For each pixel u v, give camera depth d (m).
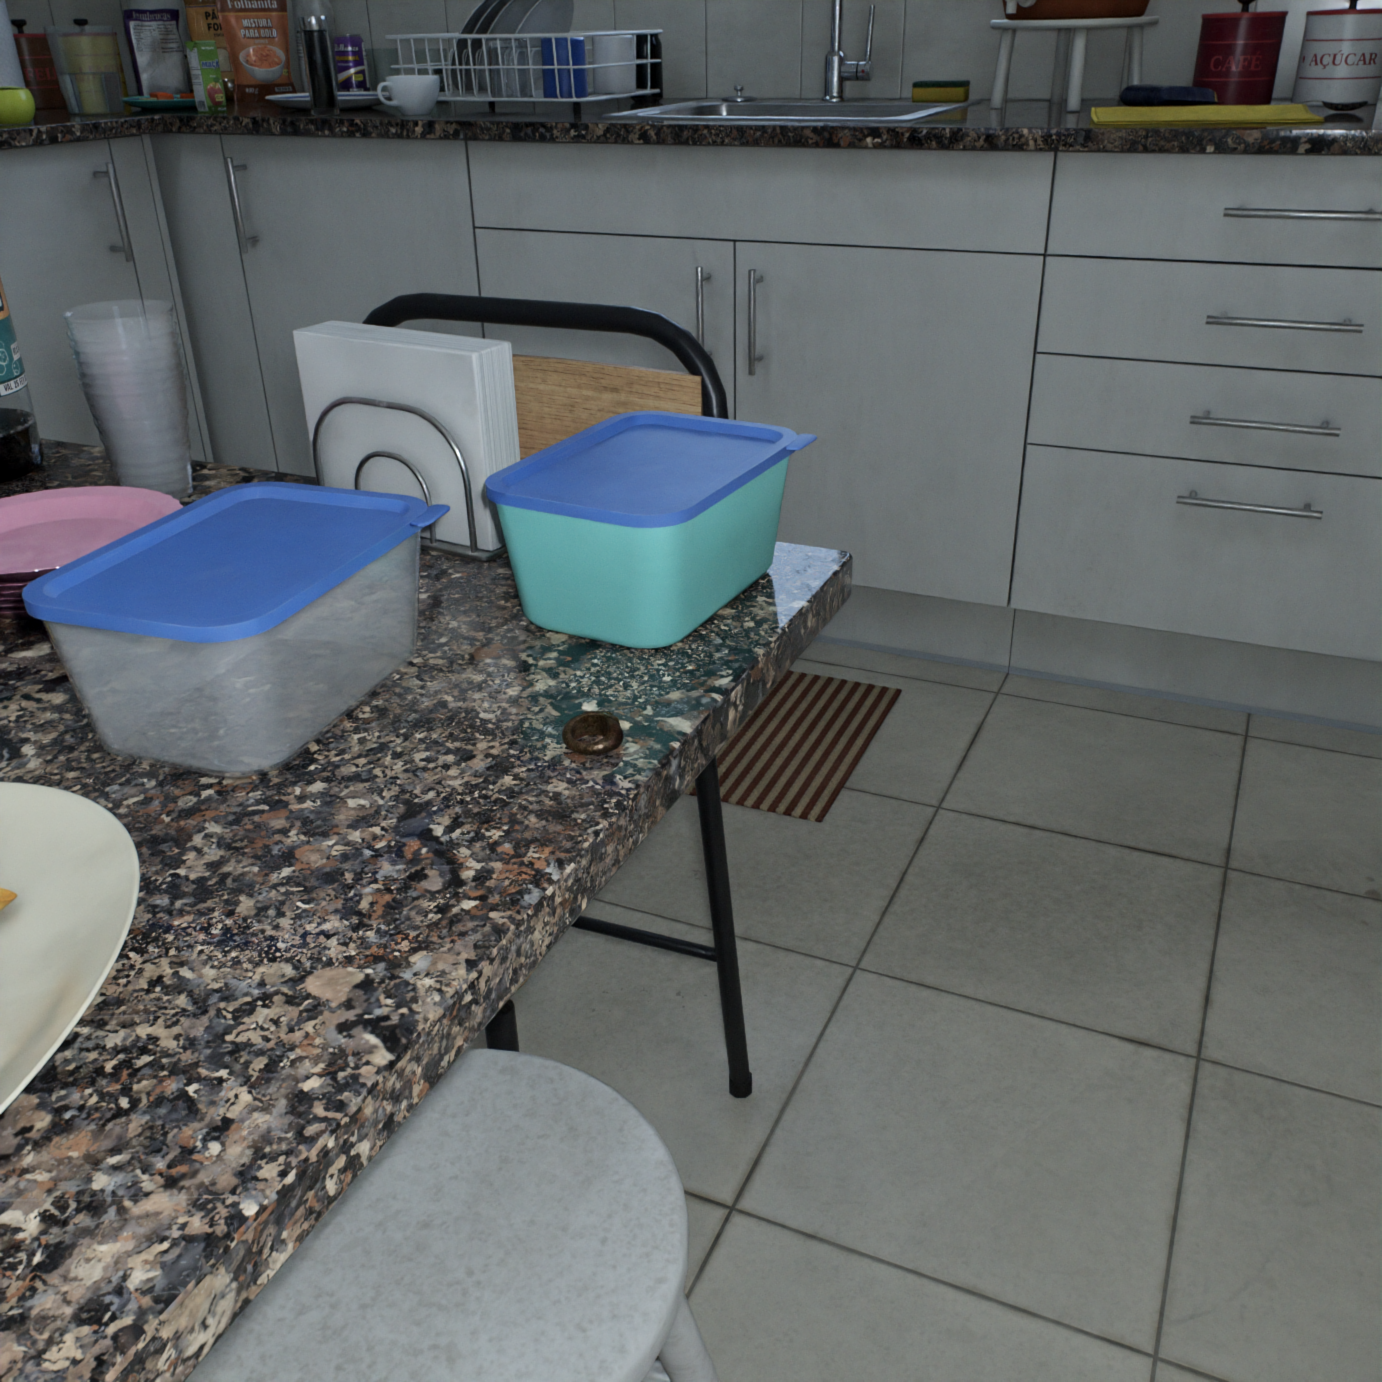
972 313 2.033
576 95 2.303
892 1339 1.171
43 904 0.486
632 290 2.250
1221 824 1.893
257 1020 0.448
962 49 2.410
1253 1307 1.194
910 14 2.421
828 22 2.484
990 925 1.693
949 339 2.064
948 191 1.971
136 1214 0.376
